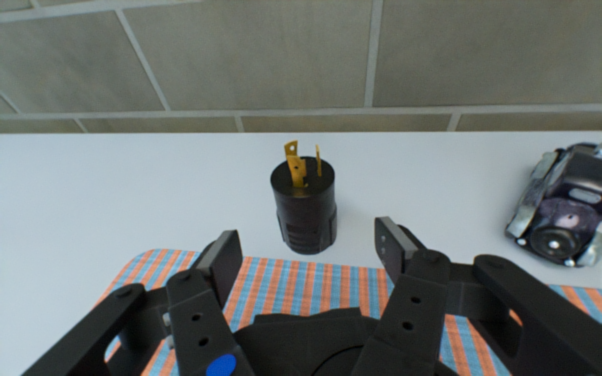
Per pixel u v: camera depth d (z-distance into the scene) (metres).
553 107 0.388
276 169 0.188
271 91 0.444
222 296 0.102
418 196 0.250
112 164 0.355
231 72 0.432
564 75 0.354
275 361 0.055
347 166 0.299
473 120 0.419
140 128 0.557
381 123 0.452
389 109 0.434
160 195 0.291
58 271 0.222
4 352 0.174
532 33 0.327
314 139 0.354
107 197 0.297
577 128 0.401
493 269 0.076
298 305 0.178
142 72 0.461
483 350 0.148
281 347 0.058
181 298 0.077
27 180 0.344
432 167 0.282
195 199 0.279
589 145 0.213
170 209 0.271
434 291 0.063
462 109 0.413
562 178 0.171
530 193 0.216
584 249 0.164
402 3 0.328
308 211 0.172
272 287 0.190
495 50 0.347
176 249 0.229
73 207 0.289
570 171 0.169
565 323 0.056
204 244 0.230
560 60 0.342
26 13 0.422
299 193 0.165
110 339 0.068
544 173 0.227
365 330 0.060
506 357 0.069
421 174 0.275
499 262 0.077
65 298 0.202
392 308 0.058
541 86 0.368
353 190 0.266
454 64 0.367
